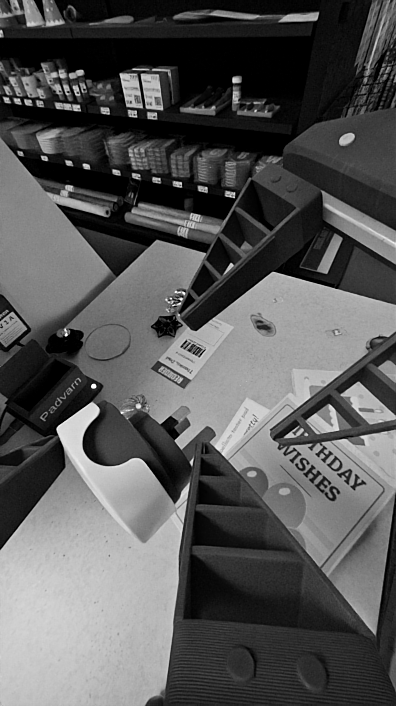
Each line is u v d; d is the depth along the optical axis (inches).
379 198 4.23
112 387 15.27
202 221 77.45
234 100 52.92
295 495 10.83
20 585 10.53
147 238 82.98
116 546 11.03
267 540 3.18
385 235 4.39
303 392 13.73
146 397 14.78
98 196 90.05
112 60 67.71
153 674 8.99
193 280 5.36
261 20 44.20
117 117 77.29
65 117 85.32
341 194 4.83
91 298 20.68
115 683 8.94
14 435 14.02
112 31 52.80
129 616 9.82
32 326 17.23
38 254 15.90
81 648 9.44
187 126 70.10
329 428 11.98
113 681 8.96
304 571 2.59
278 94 57.24
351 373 3.71
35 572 10.72
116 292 19.82
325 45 37.84
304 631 2.00
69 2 63.59
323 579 2.38
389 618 14.22
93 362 16.35
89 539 11.22
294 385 14.07
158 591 10.15
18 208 14.13
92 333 17.68
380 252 4.64
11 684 9.08
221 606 2.74
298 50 51.50
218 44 56.25
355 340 16.05
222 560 2.63
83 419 4.38
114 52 65.34
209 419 13.83
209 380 15.13
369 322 16.75
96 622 9.78
